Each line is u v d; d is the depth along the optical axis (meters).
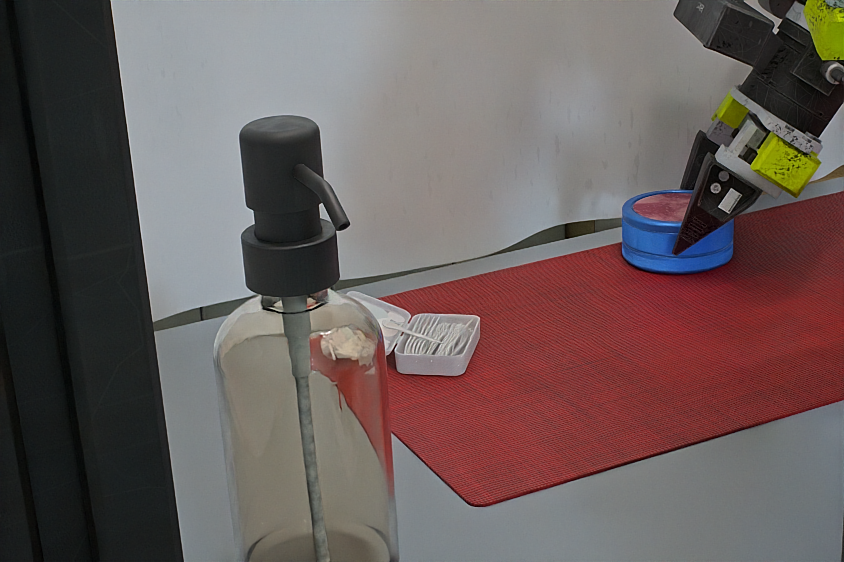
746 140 0.829
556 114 0.952
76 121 0.182
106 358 0.193
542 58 0.932
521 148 0.937
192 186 0.856
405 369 0.772
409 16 0.866
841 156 1.061
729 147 0.849
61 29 0.178
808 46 0.840
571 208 0.980
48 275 0.193
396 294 0.878
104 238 0.188
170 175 0.848
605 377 0.758
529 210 0.957
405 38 0.869
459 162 0.907
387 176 0.893
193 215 0.862
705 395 0.733
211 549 0.628
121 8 0.803
